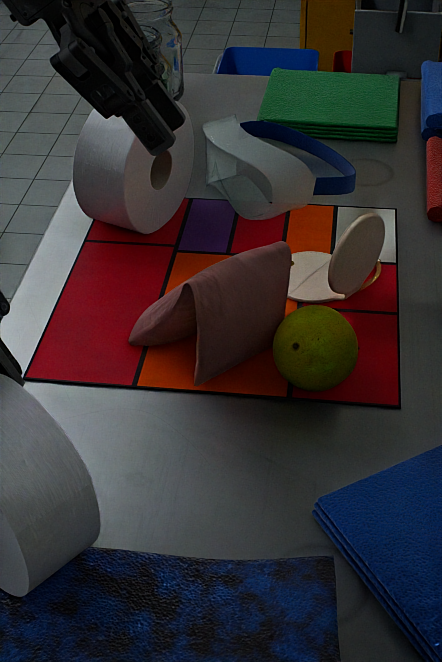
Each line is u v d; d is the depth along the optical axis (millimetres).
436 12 2281
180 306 757
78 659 596
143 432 755
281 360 759
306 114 1146
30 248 2588
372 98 1178
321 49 2871
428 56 2346
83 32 636
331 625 611
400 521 652
